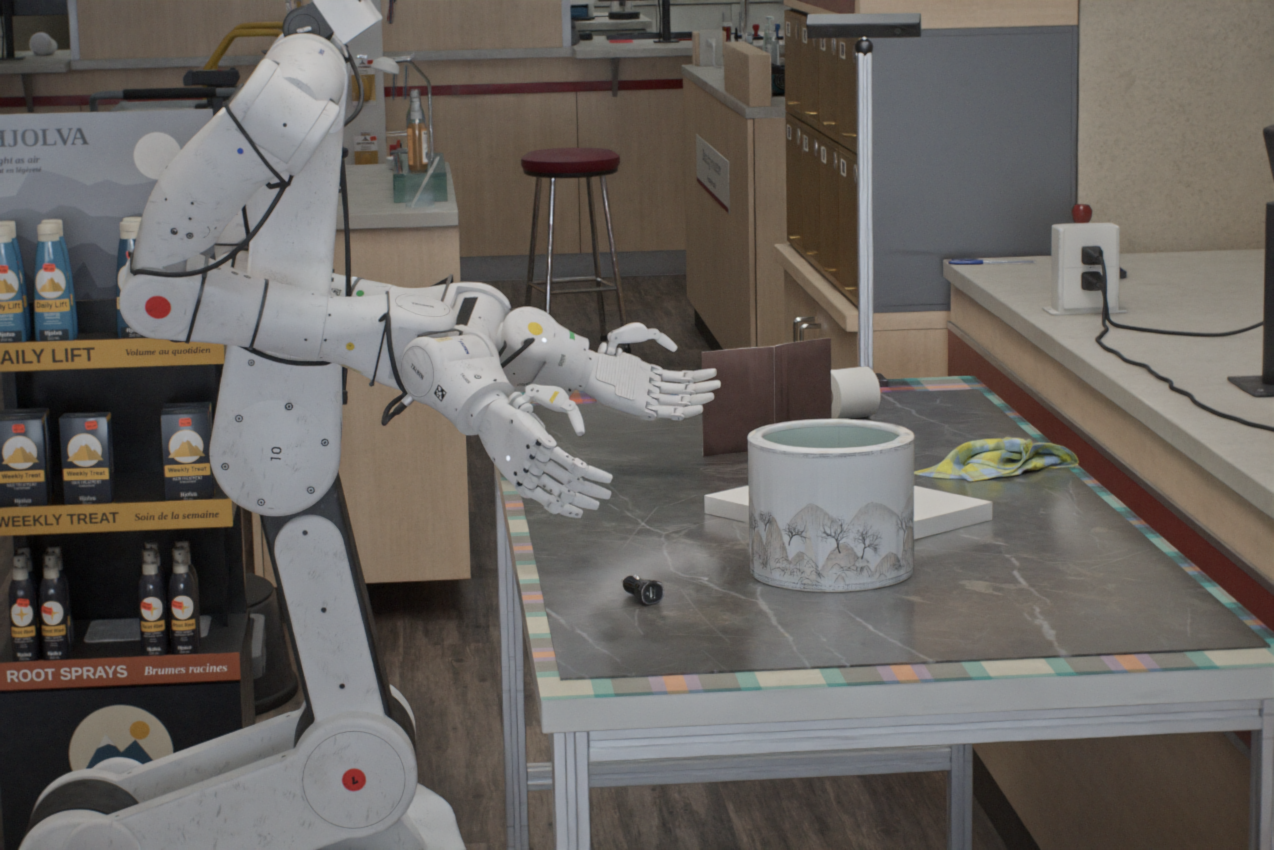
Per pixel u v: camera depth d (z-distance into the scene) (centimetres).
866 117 414.2
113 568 478.9
